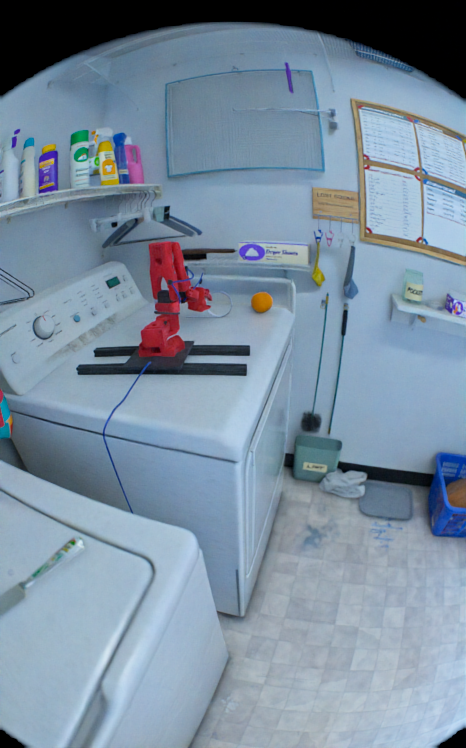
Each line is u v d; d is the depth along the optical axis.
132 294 1.130
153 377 0.702
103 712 0.206
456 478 1.383
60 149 0.762
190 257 1.164
